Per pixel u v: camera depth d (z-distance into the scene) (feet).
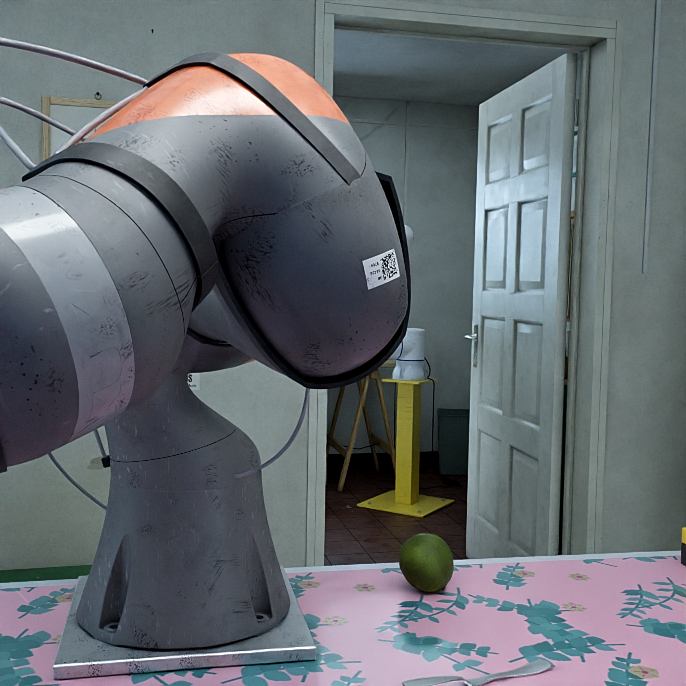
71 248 1.359
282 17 8.453
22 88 7.965
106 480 8.379
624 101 9.341
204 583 3.000
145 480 3.031
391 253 1.834
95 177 1.482
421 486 17.590
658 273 9.580
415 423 15.928
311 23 8.521
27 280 1.295
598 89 9.371
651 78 9.389
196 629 2.958
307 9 8.503
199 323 2.321
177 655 2.906
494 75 16.495
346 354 1.858
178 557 2.997
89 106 8.042
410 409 15.836
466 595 3.655
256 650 2.957
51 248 1.342
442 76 16.639
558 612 3.492
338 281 1.764
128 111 1.658
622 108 9.342
